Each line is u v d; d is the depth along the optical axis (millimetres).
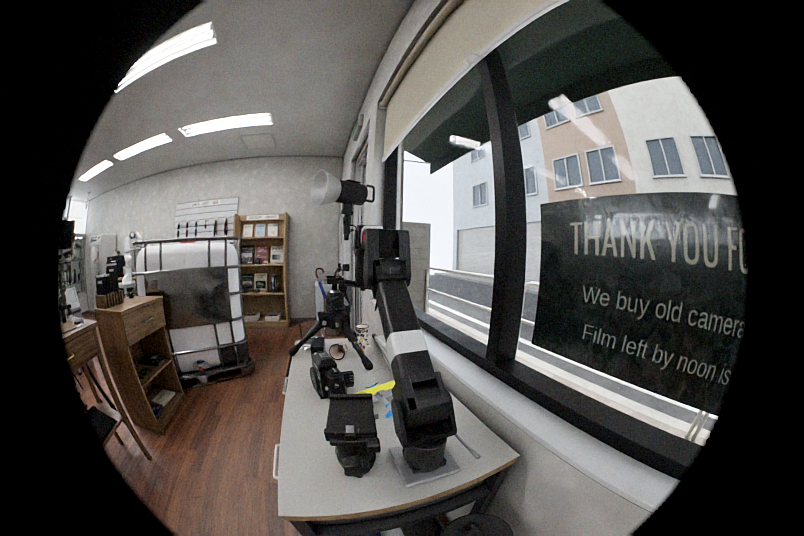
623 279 250
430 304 5401
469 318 4197
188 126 1401
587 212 308
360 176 2374
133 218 1935
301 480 227
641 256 216
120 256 1696
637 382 201
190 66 583
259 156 2777
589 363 302
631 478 100
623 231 244
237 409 1145
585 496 143
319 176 1000
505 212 464
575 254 343
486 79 434
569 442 237
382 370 622
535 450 270
